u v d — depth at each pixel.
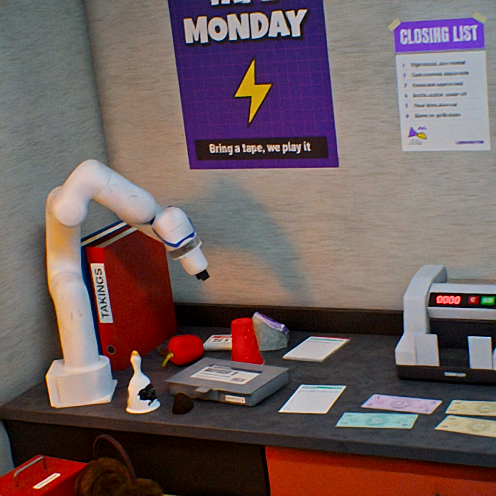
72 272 2.786
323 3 2.773
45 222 2.948
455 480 2.298
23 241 2.874
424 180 2.783
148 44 3.024
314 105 2.858
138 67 3.058
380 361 2.756
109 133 3.159
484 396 2.484
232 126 2.979
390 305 2.919
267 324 2.910
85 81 3.087
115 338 2.897
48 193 2.957
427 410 2.449
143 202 2.685
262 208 3.008
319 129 2.870
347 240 2.922
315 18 2.792
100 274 2.860
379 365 2.733
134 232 2.960
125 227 3.013
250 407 2.589
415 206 2.813
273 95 2.901
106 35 3.075
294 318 3.030
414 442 2.312
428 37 2.679
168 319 3.112
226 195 3.046
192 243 2.739
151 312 3.035
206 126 3.014
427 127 2.741
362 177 2.855
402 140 2.779
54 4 2.968
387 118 2.781
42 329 2.943
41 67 2.926
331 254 2.954
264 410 2.562
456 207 2.766
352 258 2.930
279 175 2.958
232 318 3.119
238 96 2.946
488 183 2.713
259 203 3.008
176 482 2.625
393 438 2.342
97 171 2.648
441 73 2.689
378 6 2.713
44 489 2.516
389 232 2.863
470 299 2.591
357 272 2.935
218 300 3.151
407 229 2.839
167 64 3.015
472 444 2.271
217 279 3.133
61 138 3.000
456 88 2.683
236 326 2.803
